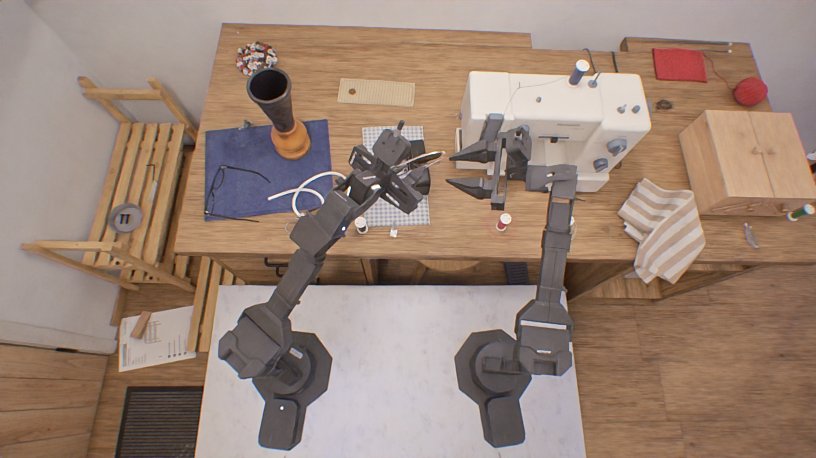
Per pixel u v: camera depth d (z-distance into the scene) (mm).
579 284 1690
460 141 1112
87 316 1550
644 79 1311
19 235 1257
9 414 1229
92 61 1492
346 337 1199
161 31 1365
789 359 1773
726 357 1767
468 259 1115
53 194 1383
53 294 1390
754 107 1291
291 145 1105
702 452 1639
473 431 1128
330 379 1160
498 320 1231
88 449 1567
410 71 1288
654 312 1823
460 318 1229
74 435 1490
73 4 1262
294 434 1083
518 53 1327
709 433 1663
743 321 1822
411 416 1135
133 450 1568
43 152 1339
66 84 1426
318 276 1418
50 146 1366
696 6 1257
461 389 1154
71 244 1282
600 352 1757
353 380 1161
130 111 1771
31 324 1304
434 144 1204
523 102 911
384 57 1303
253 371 739
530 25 1337
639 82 943
